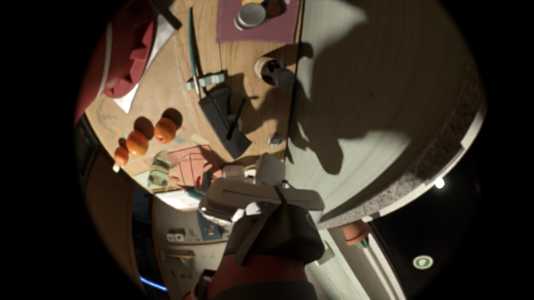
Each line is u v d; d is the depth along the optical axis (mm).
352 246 241
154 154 213
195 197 235
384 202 100
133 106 117
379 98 115
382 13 54
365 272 150
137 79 86
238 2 102
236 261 53
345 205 213
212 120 187
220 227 856
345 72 152
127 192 613
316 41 180
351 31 109
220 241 750
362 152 161
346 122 181
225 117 204
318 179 302
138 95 115
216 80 187
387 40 72
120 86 62
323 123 239
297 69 271
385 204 99
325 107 221
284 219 92
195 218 853
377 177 137
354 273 161
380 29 71
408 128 86
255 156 403
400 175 87
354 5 77
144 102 133
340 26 120
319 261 247
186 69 153
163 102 163
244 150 271
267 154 316
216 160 339
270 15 138
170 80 147
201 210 124
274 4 123
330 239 283
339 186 226
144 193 1037
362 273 151
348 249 236
